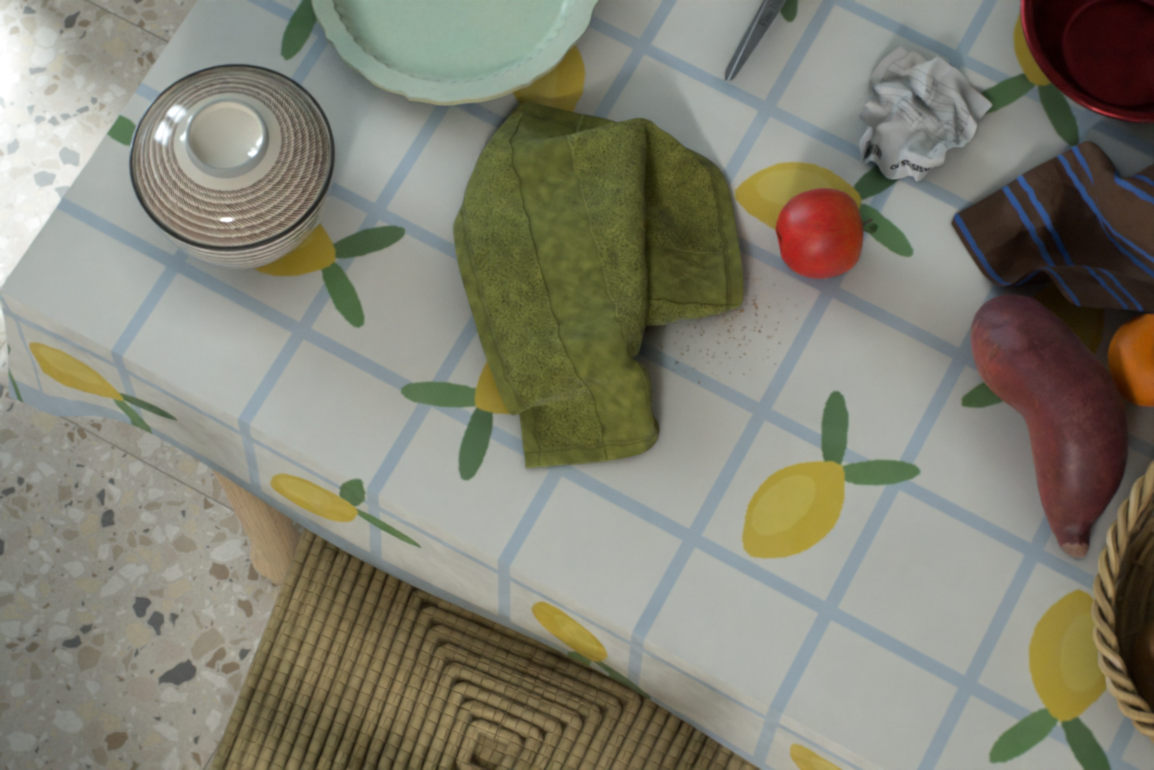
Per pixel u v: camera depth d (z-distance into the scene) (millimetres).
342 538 1753
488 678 1916
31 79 2604
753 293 1699
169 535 2428
